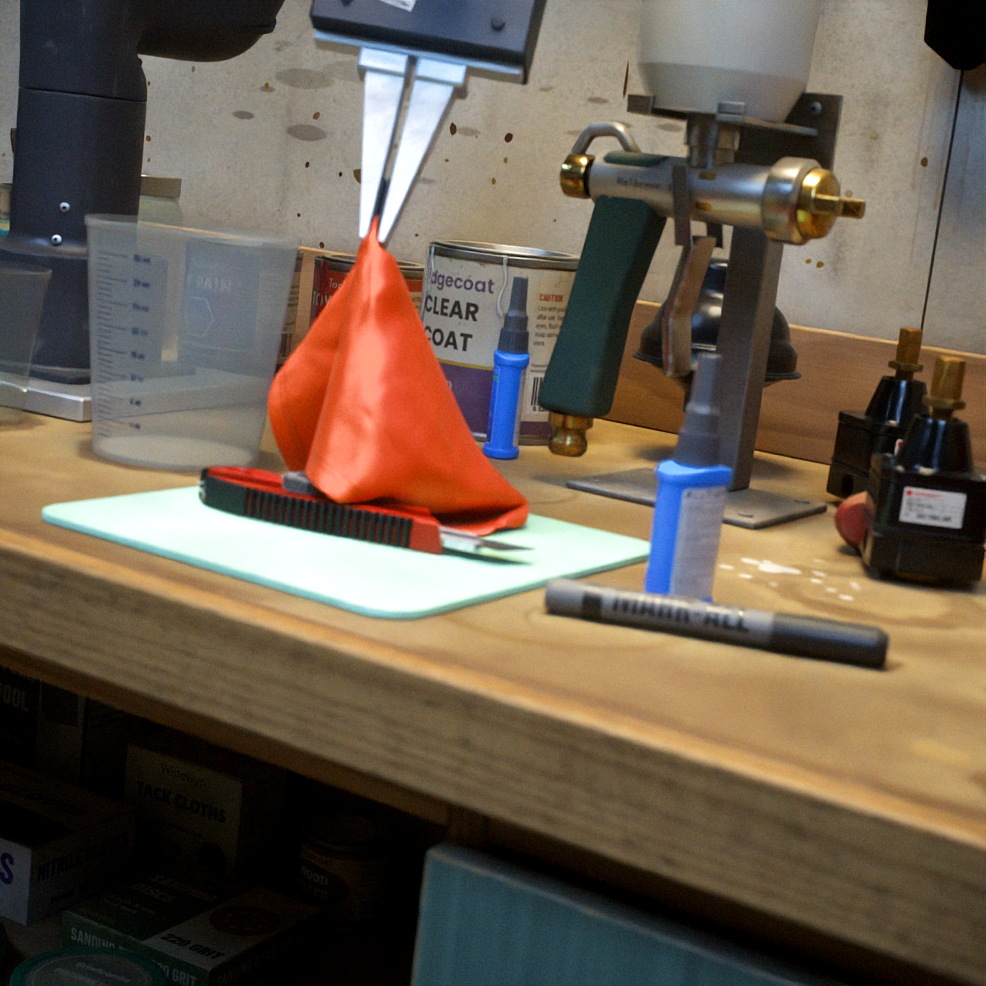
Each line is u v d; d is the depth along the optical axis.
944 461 0.861
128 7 1.109
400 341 0.836
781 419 1.246
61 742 1.527
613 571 0.827
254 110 1.502
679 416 1.289
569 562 0.817
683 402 1.164
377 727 0.648
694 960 0.618
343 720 0.657
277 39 1.481
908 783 0.573
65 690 1.519
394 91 0.863
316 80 1.463
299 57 1.471
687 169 0.961
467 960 0.672
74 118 1.108
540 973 0.654
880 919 0.548
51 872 1.360
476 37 0.855
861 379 1.211
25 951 1.306
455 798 0.632
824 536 0.972
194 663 0.695
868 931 0.550
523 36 0.854
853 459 1.046
